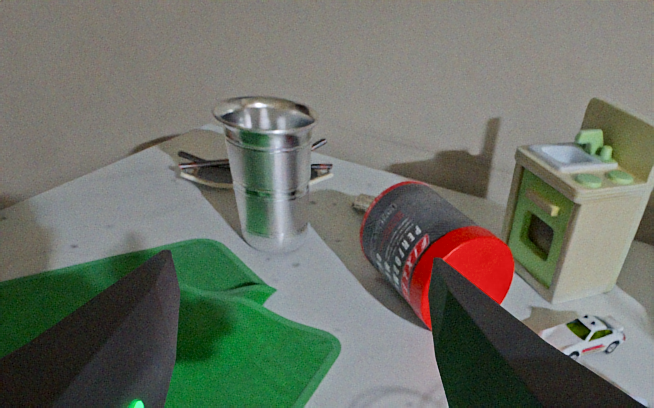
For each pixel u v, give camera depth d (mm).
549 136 551
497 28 510
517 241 479
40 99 729
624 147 429
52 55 683
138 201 497
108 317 89
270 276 438
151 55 640
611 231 436
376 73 569
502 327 100
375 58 561
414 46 543
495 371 96
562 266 436
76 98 709
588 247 435
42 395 73
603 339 406
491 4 501
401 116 587
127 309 92
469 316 103
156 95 669
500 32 512
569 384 88
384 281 453
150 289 98
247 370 355
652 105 507
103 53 658
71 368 78
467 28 518
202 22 597
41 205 471
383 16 536
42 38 673
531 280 473
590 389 87
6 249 420
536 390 85
